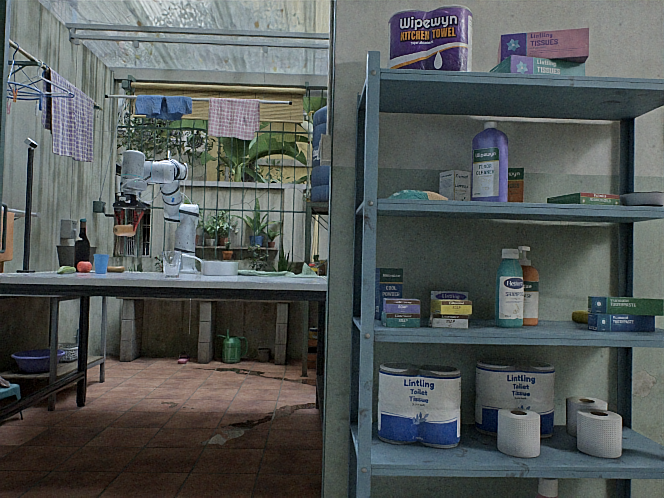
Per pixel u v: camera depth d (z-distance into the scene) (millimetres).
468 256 1588
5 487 2060
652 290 1605
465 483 1570
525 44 1363
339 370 1566
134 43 4114
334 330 1568
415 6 1603
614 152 1612
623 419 1574
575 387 1589
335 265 1573
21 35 3422
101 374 3829
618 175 1611
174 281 2042
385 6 1599
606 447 1299
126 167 2358
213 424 2918
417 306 1299
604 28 1622
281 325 4666
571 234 1601
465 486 1570
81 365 3215
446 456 1283
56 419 2938
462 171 1493
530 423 1288
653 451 1357
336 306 1570
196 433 2761
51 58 3814
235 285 2055
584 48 1328
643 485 1589
